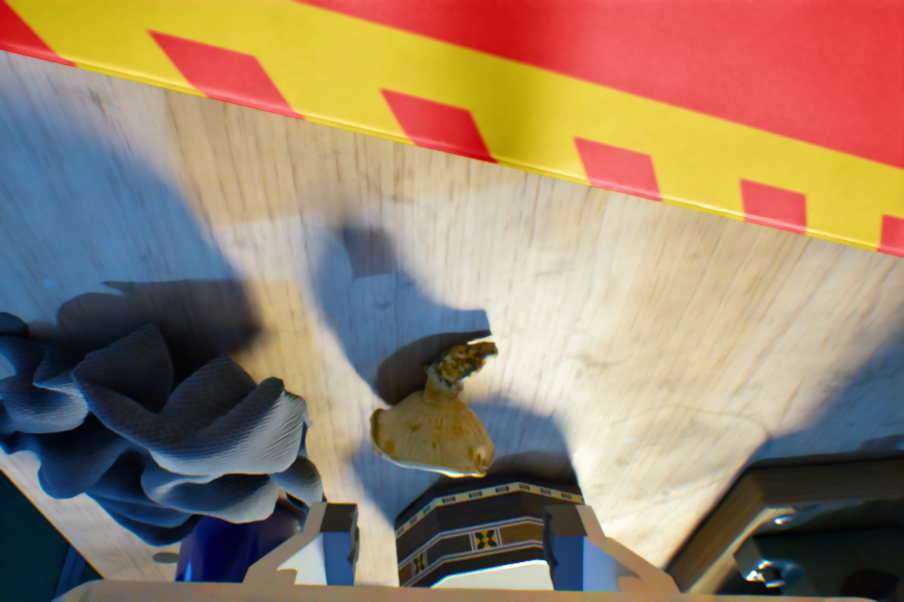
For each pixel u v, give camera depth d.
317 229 0.213
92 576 1.074
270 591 0.139
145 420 0.208
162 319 0.241
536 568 0.317
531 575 0.323
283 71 0.114
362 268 0.228
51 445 0.251
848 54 0.119
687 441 0.336
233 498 0.263
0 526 1.146
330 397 0.285
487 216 0.214
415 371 0.275
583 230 0.222
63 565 1.094
